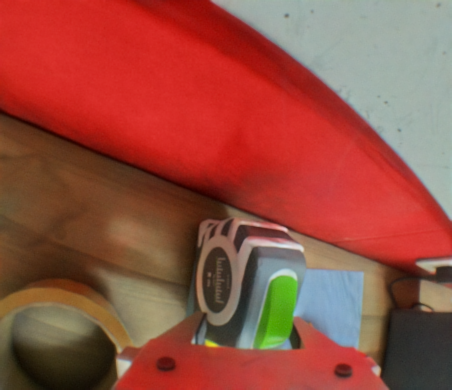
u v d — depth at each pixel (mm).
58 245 144
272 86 89
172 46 78
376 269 344
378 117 62
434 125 57
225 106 106
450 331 247
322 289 269
